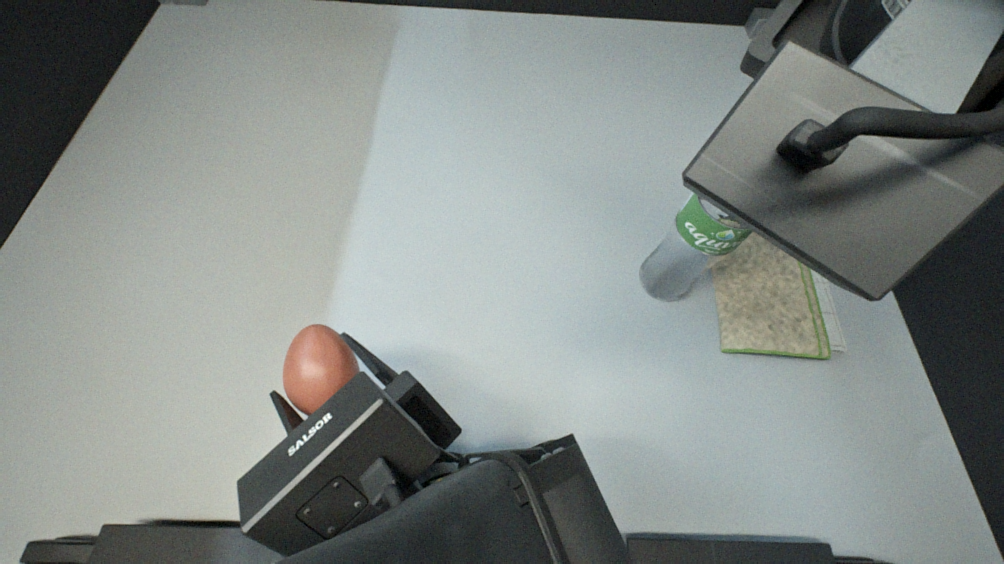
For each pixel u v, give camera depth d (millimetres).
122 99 631
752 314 491
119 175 569
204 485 411
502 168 604
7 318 476
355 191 575
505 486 137
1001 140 431
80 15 598
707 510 421
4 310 480
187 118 620
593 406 461
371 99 653
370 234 546
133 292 496
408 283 517
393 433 173
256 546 353
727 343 487
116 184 563
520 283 524
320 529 163
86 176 566
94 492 405
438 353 480
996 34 113
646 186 601
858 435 460
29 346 463
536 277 528
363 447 166
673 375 480
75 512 397
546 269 534
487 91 672
